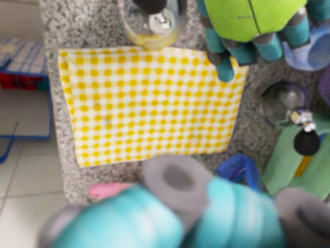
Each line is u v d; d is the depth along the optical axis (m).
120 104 0.380
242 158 0.506
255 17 0.159
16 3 1.001
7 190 0.792
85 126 0.384
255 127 0.487
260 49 0.190
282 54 0.209
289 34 0.179
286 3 0.151
